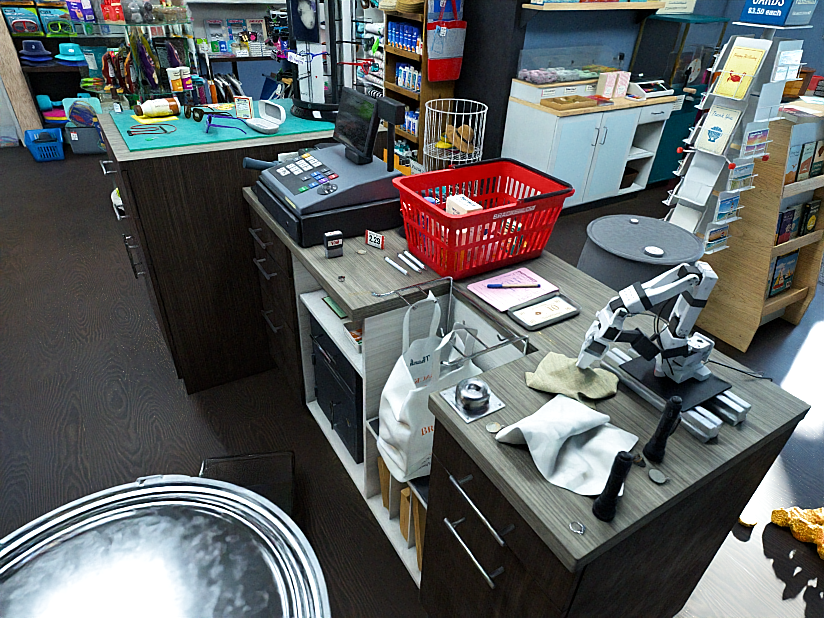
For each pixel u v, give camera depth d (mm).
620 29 4227
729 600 1708
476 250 1587
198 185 1939
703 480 966
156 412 2281
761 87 2274
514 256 1573
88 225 3755
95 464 2043
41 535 841
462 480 1052
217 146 1948
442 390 1115
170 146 1908
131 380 2442
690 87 4352
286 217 1647
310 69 2189
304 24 2093
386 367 1535
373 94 4833
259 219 1986
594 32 4103
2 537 1786
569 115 3644
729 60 2151
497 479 951
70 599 751
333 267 1536
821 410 2470
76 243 3524
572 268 1591
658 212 4402
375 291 1435
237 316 2300
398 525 1741
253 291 2279
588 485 924
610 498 845
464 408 1064
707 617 1660
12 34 4776
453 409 1069
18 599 749
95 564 793
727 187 2313
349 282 1469
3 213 3853
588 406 1076
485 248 1477
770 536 1907
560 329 1321
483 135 4112
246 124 2164
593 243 2247
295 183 1710
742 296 2747
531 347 1268
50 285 3084
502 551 1038
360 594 1668
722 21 4156
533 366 1194
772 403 1126
